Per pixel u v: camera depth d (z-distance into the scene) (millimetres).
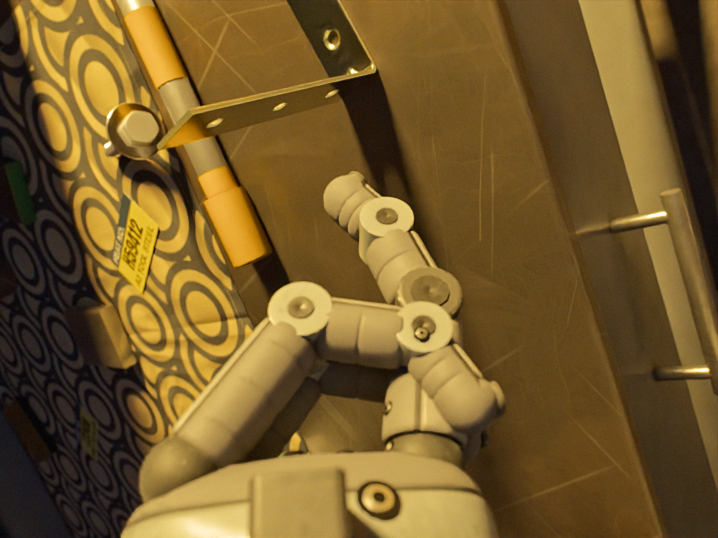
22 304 562
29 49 388
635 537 262
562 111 321
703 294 336
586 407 251
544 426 267
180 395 451
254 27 275
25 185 460
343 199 171
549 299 241
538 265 238
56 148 417
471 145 235
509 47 213
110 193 399
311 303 134
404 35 233
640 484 250
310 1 250
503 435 283
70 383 569
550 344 249
